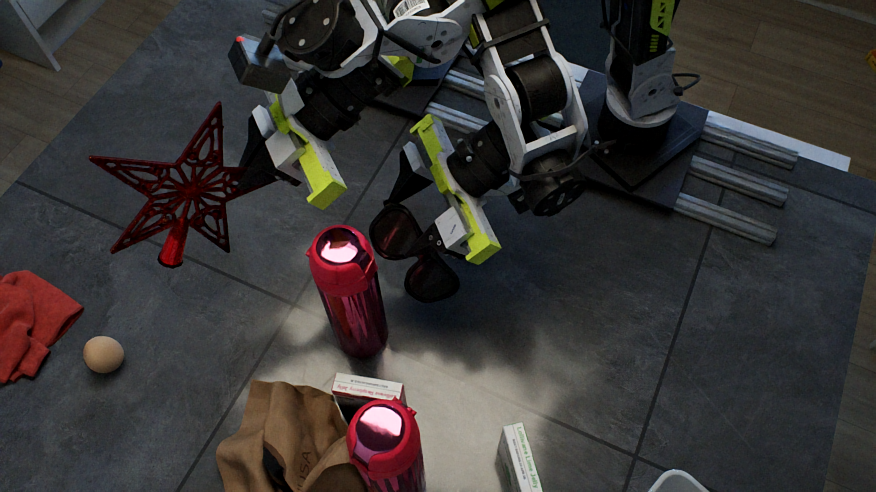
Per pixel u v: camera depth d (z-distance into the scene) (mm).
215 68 1106
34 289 903
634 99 878
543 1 2303
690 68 2180
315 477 742
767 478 814
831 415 850
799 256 954
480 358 881
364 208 985
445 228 749
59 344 885
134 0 2300
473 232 736
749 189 988
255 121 721
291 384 863
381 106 1072
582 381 868
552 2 2301
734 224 955
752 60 2198
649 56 816
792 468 820
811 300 923
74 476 809
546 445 830
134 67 1106
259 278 931
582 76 1109
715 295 925
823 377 873
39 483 805
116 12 2274
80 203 985
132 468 813
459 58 1121
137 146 1033
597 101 1027
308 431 800
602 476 814
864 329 1768
